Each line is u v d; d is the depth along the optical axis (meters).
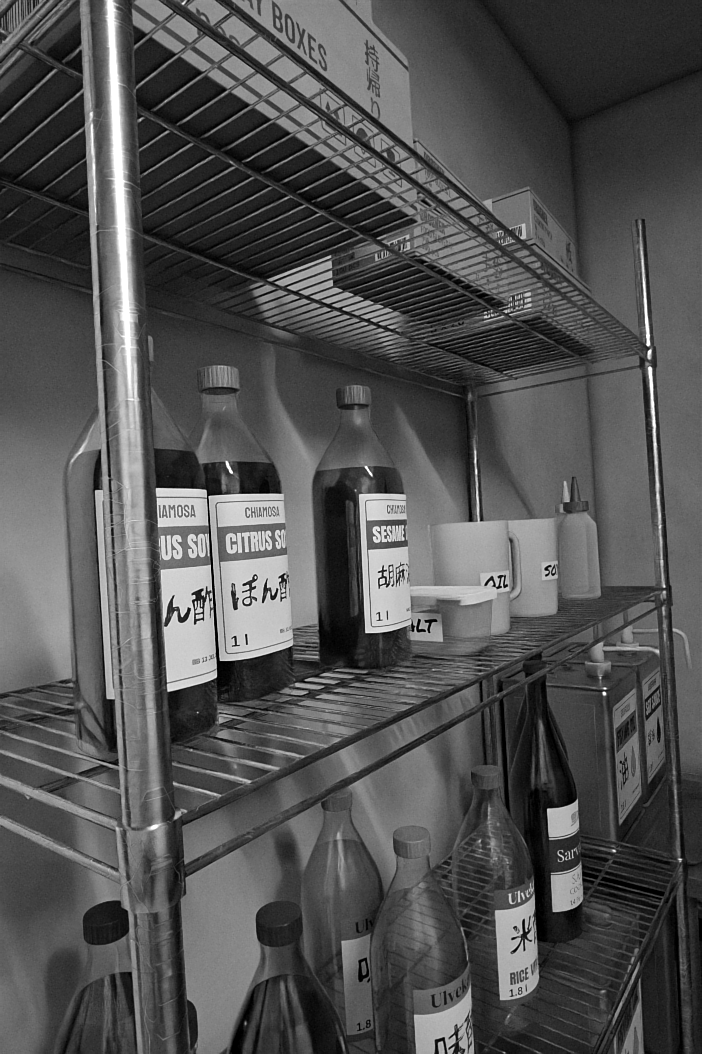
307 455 1.009
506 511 1.595
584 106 2.102
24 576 0.650
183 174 0.538
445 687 1.311
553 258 1.042
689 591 2.017
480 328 1.036
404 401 1.245
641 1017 1.167
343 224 0.632
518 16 1.708
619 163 2.104
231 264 0.727
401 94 0.641
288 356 0.986
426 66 1.392
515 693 1.455
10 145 0.488
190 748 0.415
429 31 1.413
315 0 0.532
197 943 0.793
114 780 0.717
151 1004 0.294
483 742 1.432
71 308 0.706
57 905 0.657
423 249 0.747
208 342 0.860
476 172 1.566
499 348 1.140
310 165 0.542
